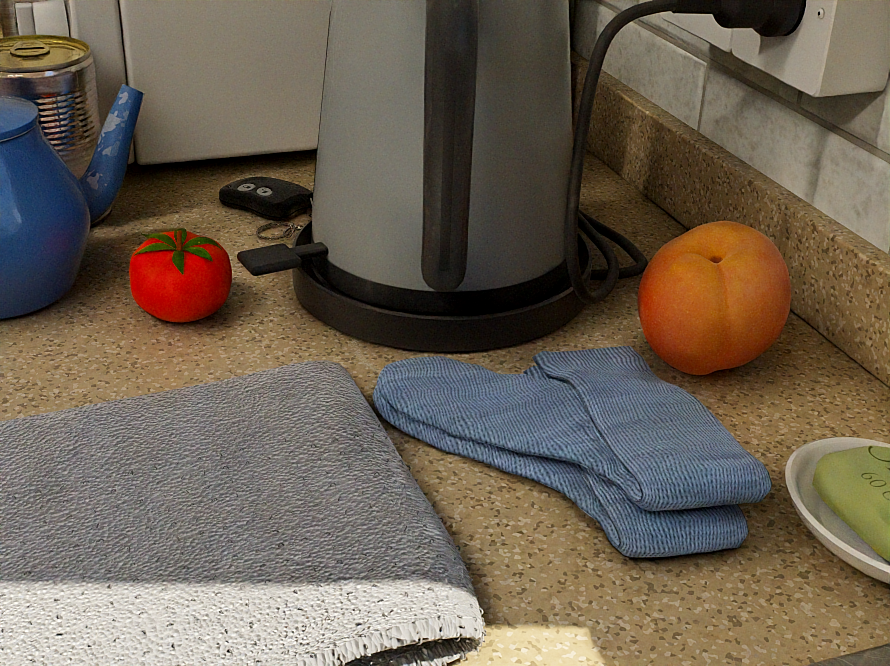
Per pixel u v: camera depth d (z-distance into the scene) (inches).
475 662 17.81
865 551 20.13
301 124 34.18
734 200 29.49
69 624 17.13
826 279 26.48
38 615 17.28
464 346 25.63
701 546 19.68
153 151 33.07
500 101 24.04
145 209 31.88
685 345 24.00
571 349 26.07
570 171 24.48
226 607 17.53
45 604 17.48
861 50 23.93
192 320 26.27
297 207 31.67
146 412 21.75
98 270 28.65
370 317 25.63
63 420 21.45
